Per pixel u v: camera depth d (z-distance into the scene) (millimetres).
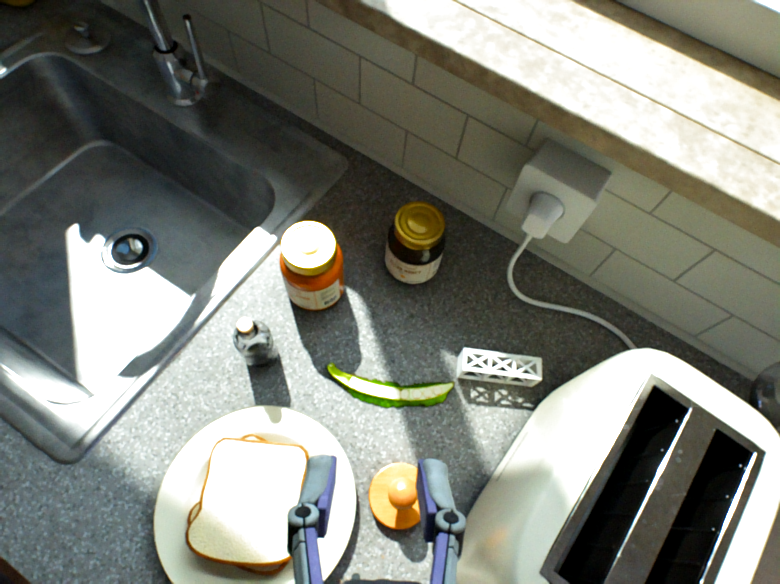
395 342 605
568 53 454
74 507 506
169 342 581
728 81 455
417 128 629
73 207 839
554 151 518
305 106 730
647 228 543
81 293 778
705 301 578
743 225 415
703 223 498
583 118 424
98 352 742
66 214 832
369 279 637
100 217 835
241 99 737
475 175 636
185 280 800
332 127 732
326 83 662
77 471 520
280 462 505
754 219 405
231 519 482
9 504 503
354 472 541
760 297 529
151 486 520
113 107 789
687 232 517
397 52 552
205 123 716
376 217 676
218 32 711
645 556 352
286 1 587
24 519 499
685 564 375
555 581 341
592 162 516
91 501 510
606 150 435
